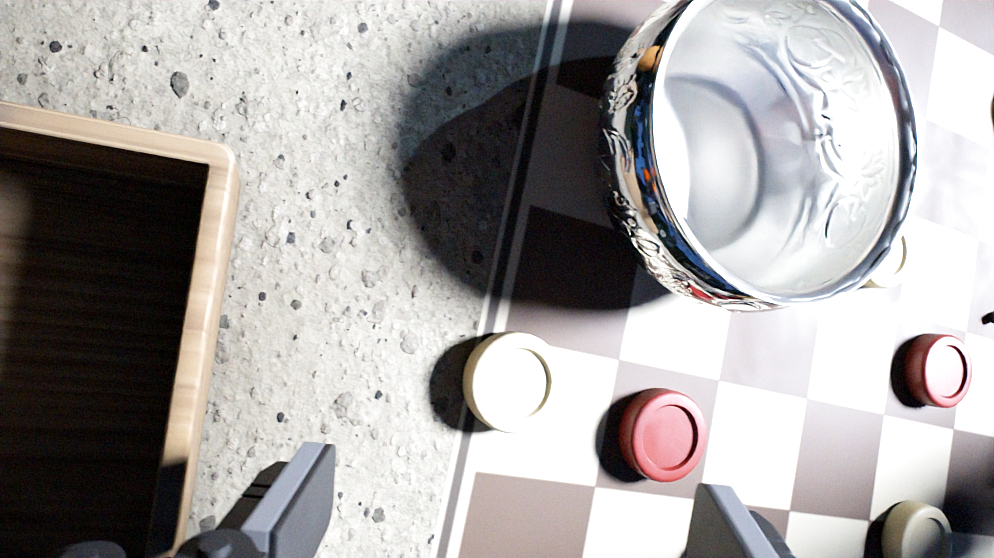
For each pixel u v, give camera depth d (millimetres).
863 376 289
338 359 206
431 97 219
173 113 190
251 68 199
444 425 218
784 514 270
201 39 194
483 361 212
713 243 259
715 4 232
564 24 238
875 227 224
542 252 233
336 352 206
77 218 177
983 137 323
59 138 144
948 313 310
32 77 178
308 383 202
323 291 205
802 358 276
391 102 214
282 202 201
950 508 308
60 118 142
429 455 216
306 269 203
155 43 189
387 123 214
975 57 322
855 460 286
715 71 257
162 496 147
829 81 247
